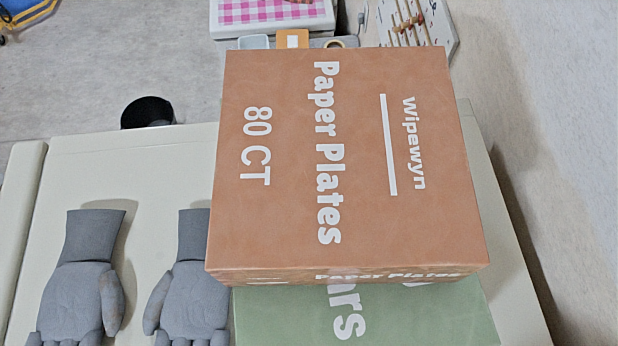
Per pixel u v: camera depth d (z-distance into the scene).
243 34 1.880
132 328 0.509
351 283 0.390
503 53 0.632
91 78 2.868
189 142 0.628
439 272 0.345
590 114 0.461
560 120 0.513
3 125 2.698
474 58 0.730
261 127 0.376
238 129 0.375
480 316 0.382
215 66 2.914
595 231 0.472
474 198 0.344
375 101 0.389
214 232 0.332
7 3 2.896
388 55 0.414
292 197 0.345
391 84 0.397
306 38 1.709
